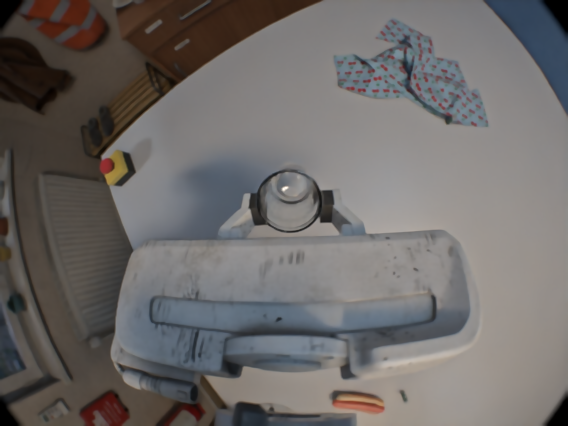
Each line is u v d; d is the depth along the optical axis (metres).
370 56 0.471
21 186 0.834
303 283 0.115
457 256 0.110
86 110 1.268
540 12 0.233
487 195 0.423
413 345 0.079
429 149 0.450
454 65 0.423
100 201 1.317
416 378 0.444
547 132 0.375
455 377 0.423
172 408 1.096
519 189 0.403
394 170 0.465
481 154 0.425
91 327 0.862
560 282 0.361
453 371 0.426
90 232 1.136
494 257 0.417
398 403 0.449
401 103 0.461
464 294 0.093
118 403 0.792
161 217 0.560
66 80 0.871
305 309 0.109
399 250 0.120
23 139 0.894
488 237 0.421
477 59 0.416
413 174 0.457
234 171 0.525
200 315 0.110
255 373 0.515
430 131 0.449
